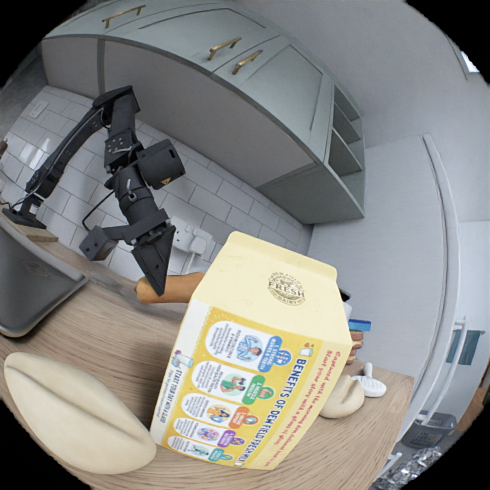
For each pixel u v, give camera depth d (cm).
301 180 54.3
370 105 72.6
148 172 23.0
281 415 5.7
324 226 76.9
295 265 11.3
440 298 26.7
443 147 57.9
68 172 33.7
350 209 57.1
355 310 49.4
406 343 30.2
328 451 5.9
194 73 26.7
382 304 42.4
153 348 17.1
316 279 10.6
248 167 58.0
